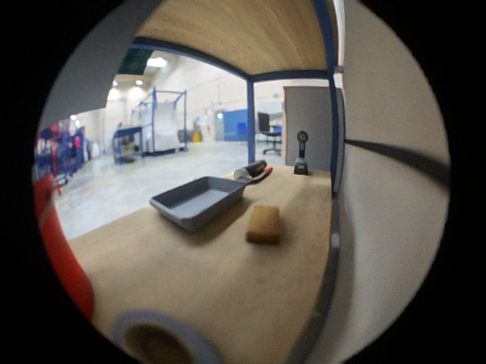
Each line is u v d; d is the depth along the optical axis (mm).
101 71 83
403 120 83
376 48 68
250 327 96
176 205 402
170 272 176
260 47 473
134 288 119
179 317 99
